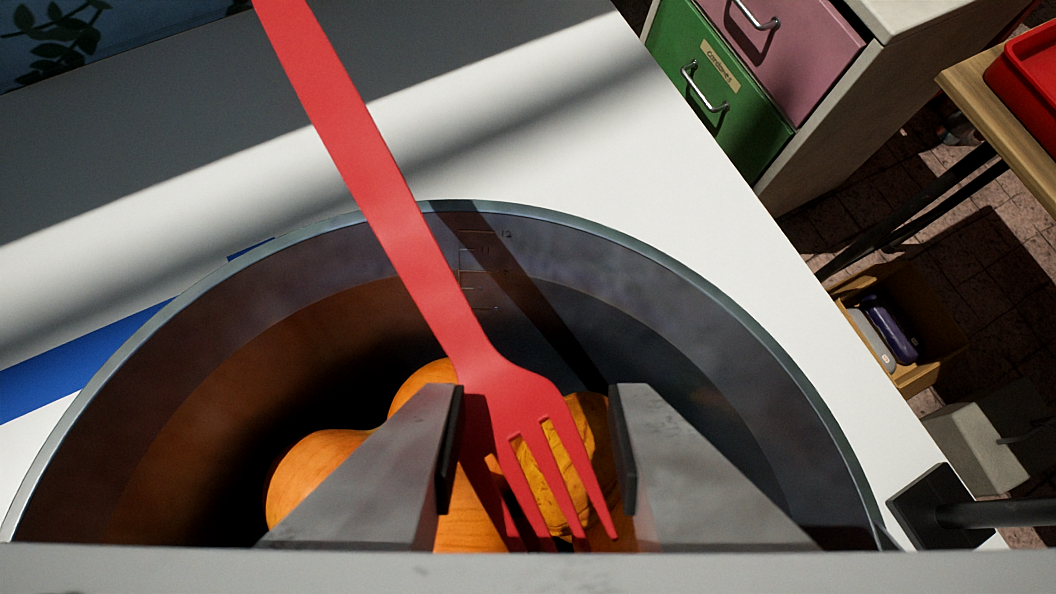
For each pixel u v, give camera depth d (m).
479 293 0.323
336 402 0.377
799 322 0.531
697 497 0.104
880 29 0.799
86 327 0.476
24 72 0.538
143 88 0.558
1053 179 0.704
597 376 0.363
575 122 0.585
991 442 1.158
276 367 0.310
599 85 0.604
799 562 0.065
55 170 0.521
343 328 0.320
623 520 0.277
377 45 0.598
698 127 0.596
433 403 0.135
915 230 1.362
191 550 0.067
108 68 0.562
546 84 0.598
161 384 0.257
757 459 0.289
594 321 0.321
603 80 0.606
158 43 0.577
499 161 0.562
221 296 0.258
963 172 0.825
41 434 0.444
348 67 0.585
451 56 0.601
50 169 0.521
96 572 0.064
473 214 0.278
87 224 0.506
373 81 0.582
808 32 0.901
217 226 0.516
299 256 0.269
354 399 0.388
